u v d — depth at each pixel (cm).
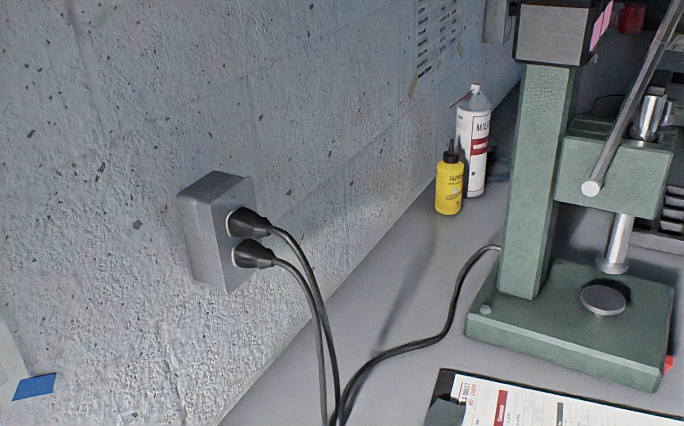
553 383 79.3
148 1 51.5
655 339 79.0
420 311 92.7
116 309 56.6
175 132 58.0
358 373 81.3
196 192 60.0
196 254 63.0
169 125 57.1
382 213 109.8
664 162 67.2
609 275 91.0
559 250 104.9
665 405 75.4
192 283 65.7
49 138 46.1
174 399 67.7
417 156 119.1
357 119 91.9
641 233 103.0
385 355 83.7
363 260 104.9
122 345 58.4
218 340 72.7
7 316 46.5
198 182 61.9
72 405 54.5
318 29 76.2
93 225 51.8
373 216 106.4
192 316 67.1
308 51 75.4
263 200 74.2
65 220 49.2
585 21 60.7
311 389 80.3
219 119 63.3
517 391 77.8
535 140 73.8
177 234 61.7
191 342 68.0
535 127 72.9
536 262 82.5
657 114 67.8
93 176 50.6
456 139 117.5
